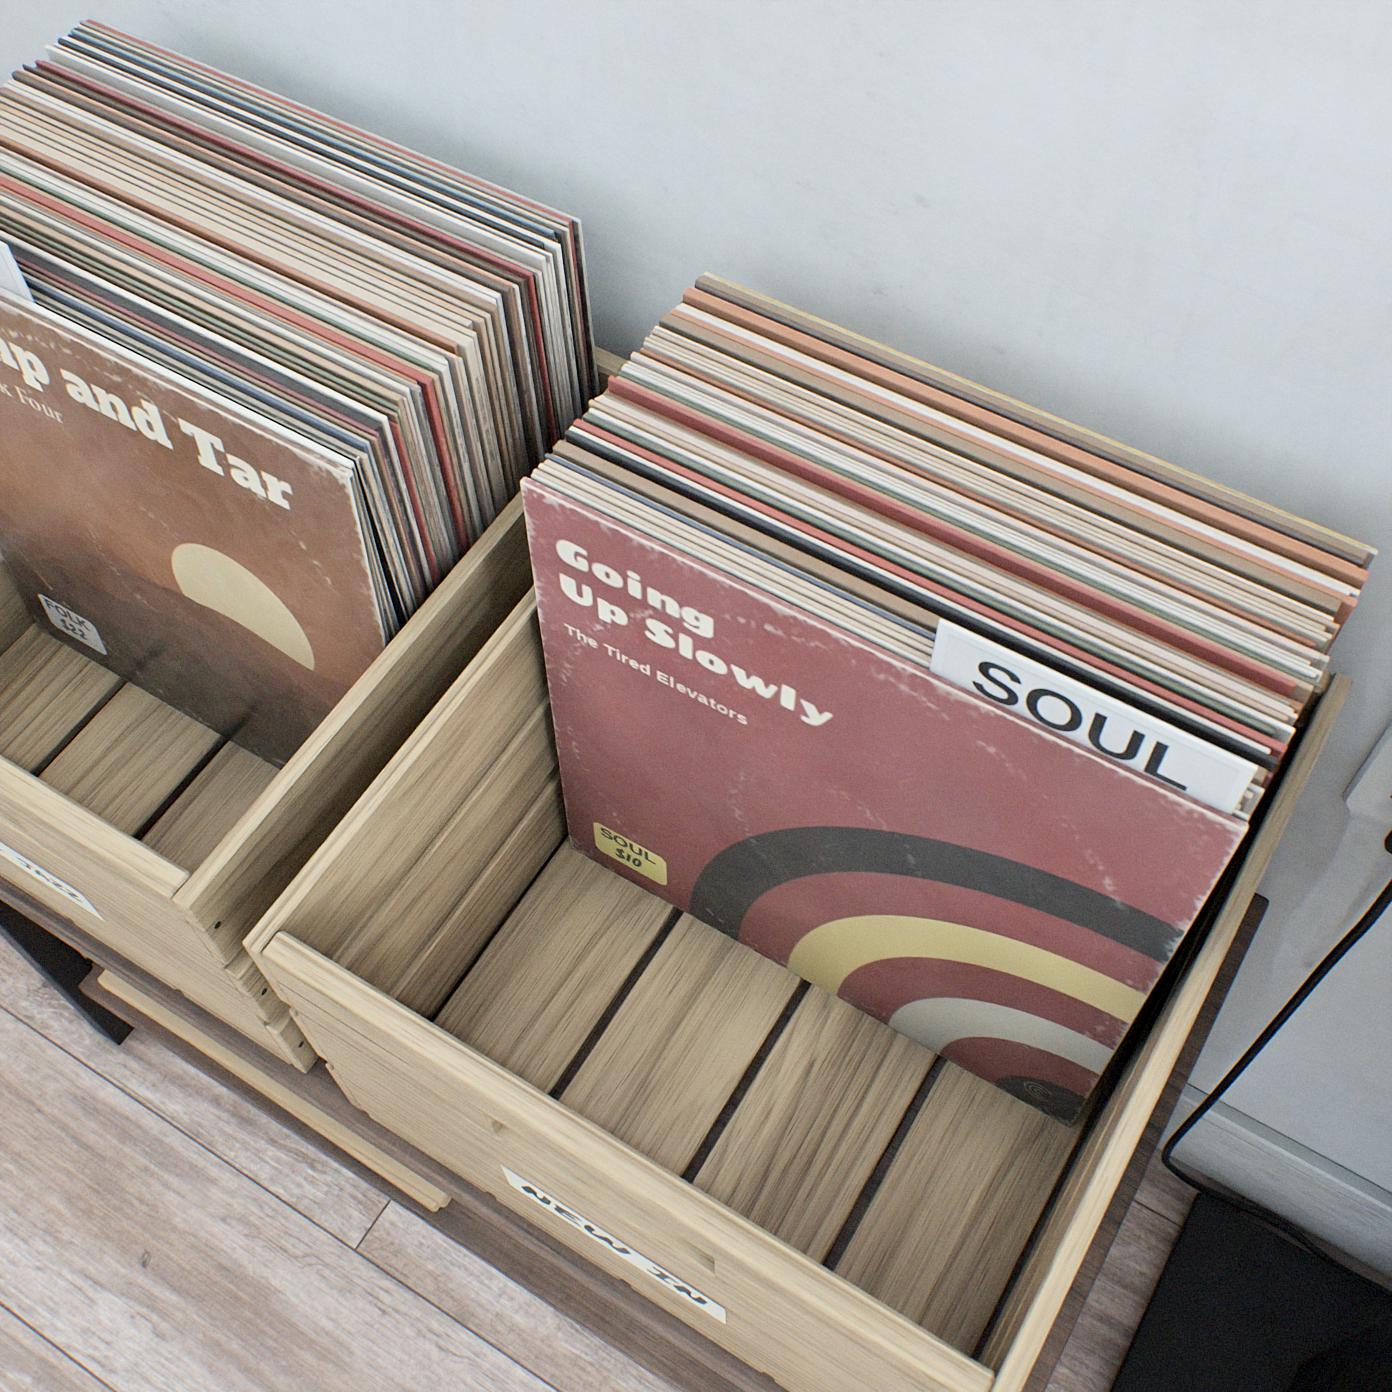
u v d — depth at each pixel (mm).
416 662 741
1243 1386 1144
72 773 940
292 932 667
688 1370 1071
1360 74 522
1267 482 680
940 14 593
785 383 669
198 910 668
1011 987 732
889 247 697
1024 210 641
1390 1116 1041
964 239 670
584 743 792
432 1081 650
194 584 813
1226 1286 1181
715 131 702
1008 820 629
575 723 781
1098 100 583
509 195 739
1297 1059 1051
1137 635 601
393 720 747
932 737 615
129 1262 1234
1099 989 688
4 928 1120
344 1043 699
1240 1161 1189
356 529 677
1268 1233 1200
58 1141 1287
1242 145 565
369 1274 1224
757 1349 713
